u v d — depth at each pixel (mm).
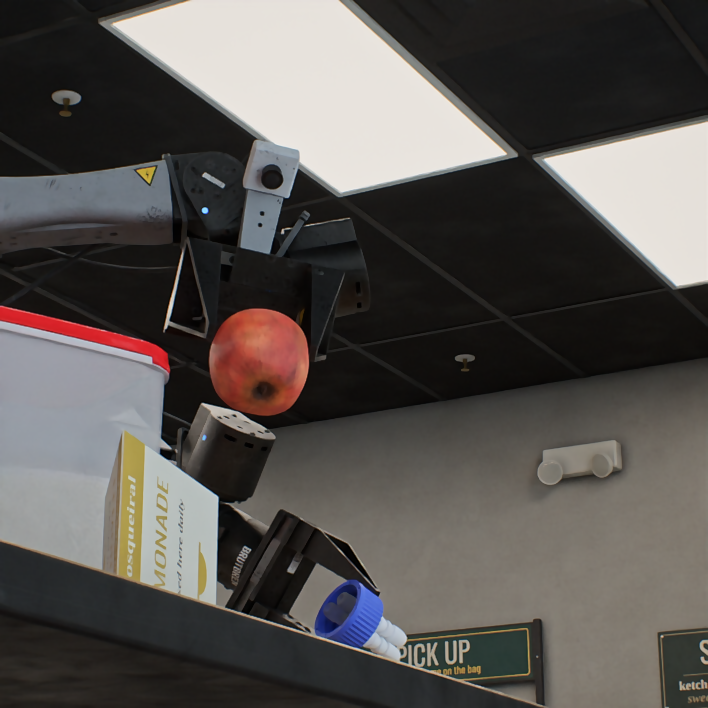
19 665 790
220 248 1281
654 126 4935
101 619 731
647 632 6583
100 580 735
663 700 6464
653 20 4390
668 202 5394
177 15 4332
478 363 6844
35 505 1097
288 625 1463
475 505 7078
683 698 6431
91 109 4825
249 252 1309
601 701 6591
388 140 4985
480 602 6944
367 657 925
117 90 4722
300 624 1482
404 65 4575
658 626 6570
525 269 5937
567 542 6842
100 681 834
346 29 4399
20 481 1092
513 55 4553
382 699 932
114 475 944
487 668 6807
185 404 7322
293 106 4788
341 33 4418
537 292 6138
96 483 1128
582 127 4944
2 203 1379
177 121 4895
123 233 1413
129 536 892
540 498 6950
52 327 1128
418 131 4933
